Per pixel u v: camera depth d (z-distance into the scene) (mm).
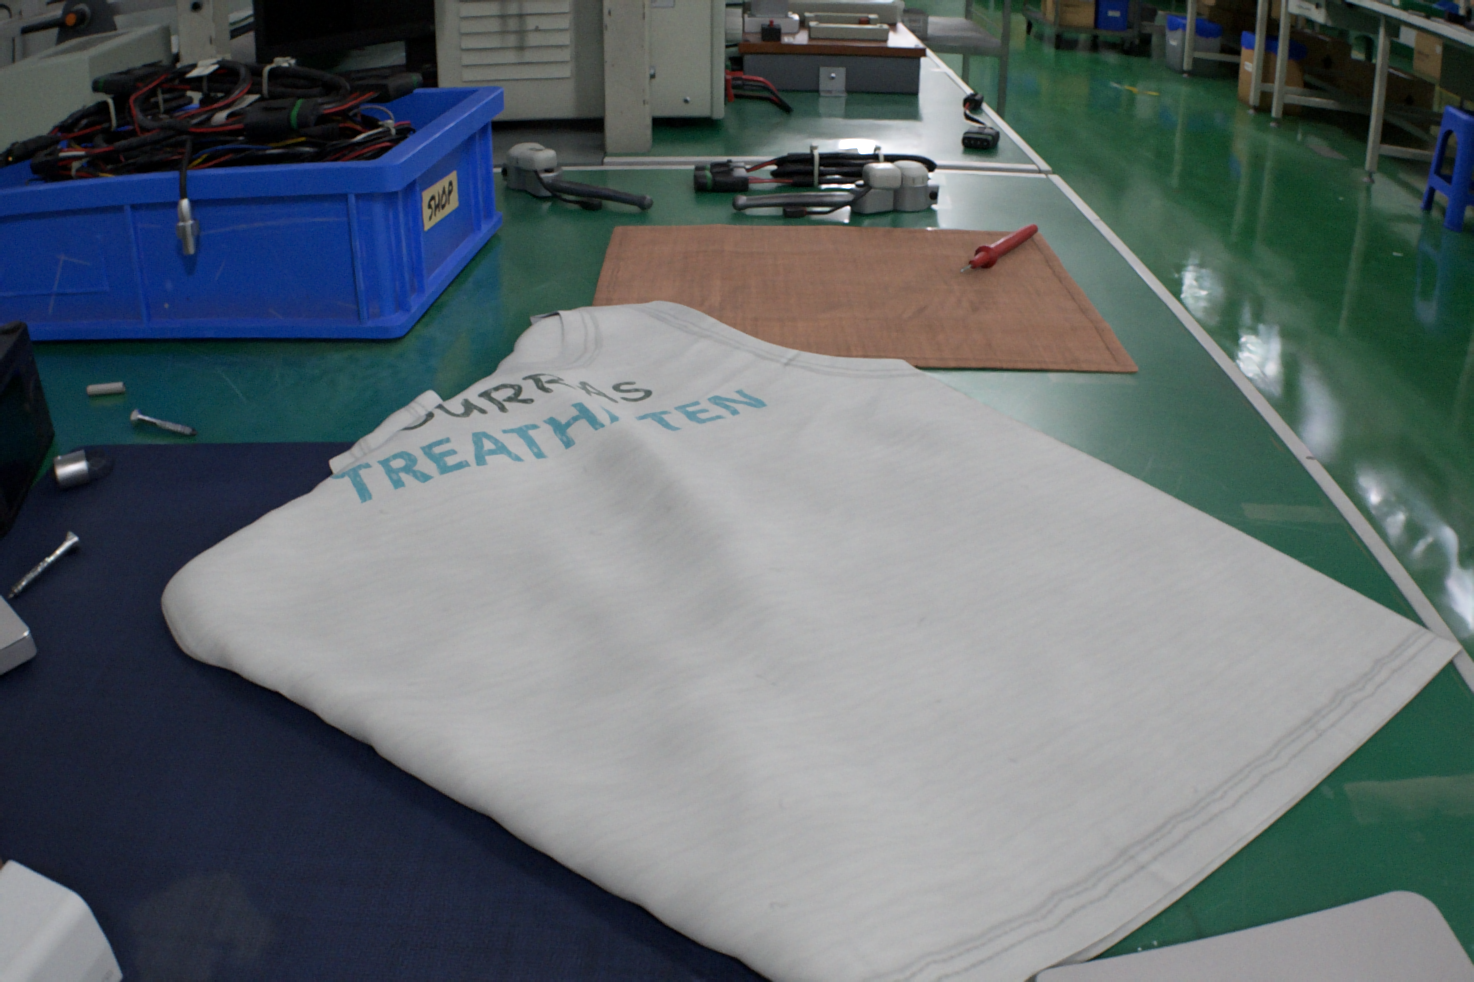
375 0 1350
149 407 602
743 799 337
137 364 655
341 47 1350
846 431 572
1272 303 3170
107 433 575
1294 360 2808
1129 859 332
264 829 338
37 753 359
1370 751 372
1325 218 4037
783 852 318
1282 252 3612
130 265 662
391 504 490
